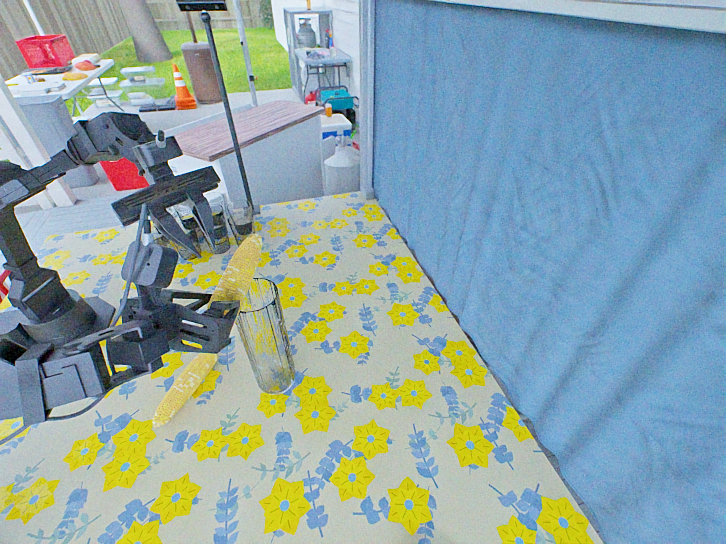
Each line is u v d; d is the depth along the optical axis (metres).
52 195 2.984
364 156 1.327
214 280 1.035
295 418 0.710
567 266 0.530
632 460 0.485
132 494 0.606
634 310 0.438
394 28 0.962
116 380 0.368
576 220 0.499
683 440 0.412
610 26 0.401
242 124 1.936
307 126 2.122
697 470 0.397
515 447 0.664
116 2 12.255
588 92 0.442
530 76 0.523
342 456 0.653
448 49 0.726
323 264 1.090
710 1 0.283
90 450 0.663
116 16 11.958
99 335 0.360
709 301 0.358
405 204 1.124
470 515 0.581
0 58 5.762
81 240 1.196
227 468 0.638
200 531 0.565
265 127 1.895
